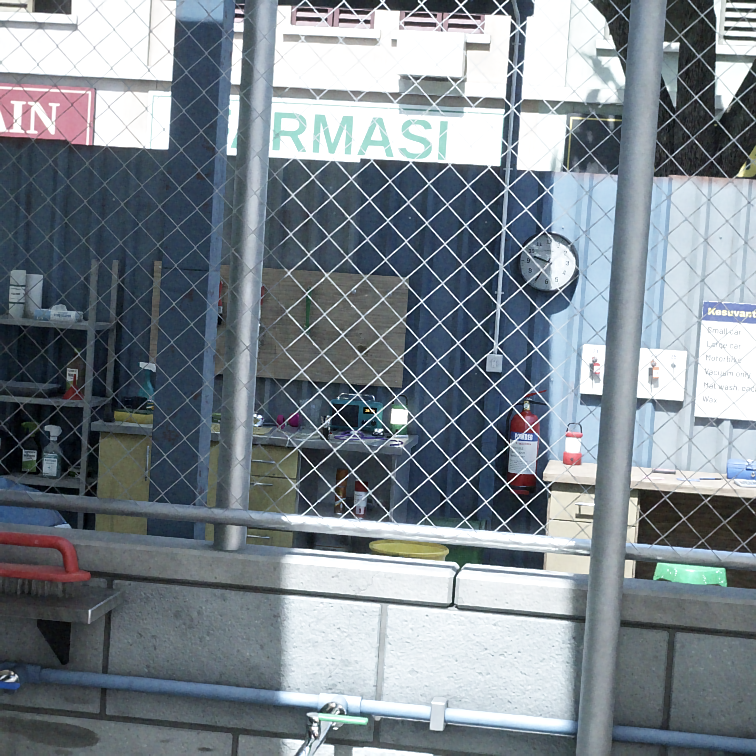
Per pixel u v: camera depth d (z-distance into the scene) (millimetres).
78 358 9001
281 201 8922
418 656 2535
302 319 8923
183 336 2723
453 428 8860
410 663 2537
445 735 2536
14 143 9130
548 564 8284
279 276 8927
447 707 2533
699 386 8663
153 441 2740
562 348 8780
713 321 8635
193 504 2736
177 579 2580
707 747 2449
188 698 2587
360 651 2545
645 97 2350
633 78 2353
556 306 8773
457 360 8838
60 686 2616
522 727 2485
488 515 8760
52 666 2616
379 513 8672
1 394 8851
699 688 2478
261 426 8815
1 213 9162
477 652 2522
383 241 8872
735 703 2472
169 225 2716
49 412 9162
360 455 8881
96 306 8714
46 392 8834
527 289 8789
